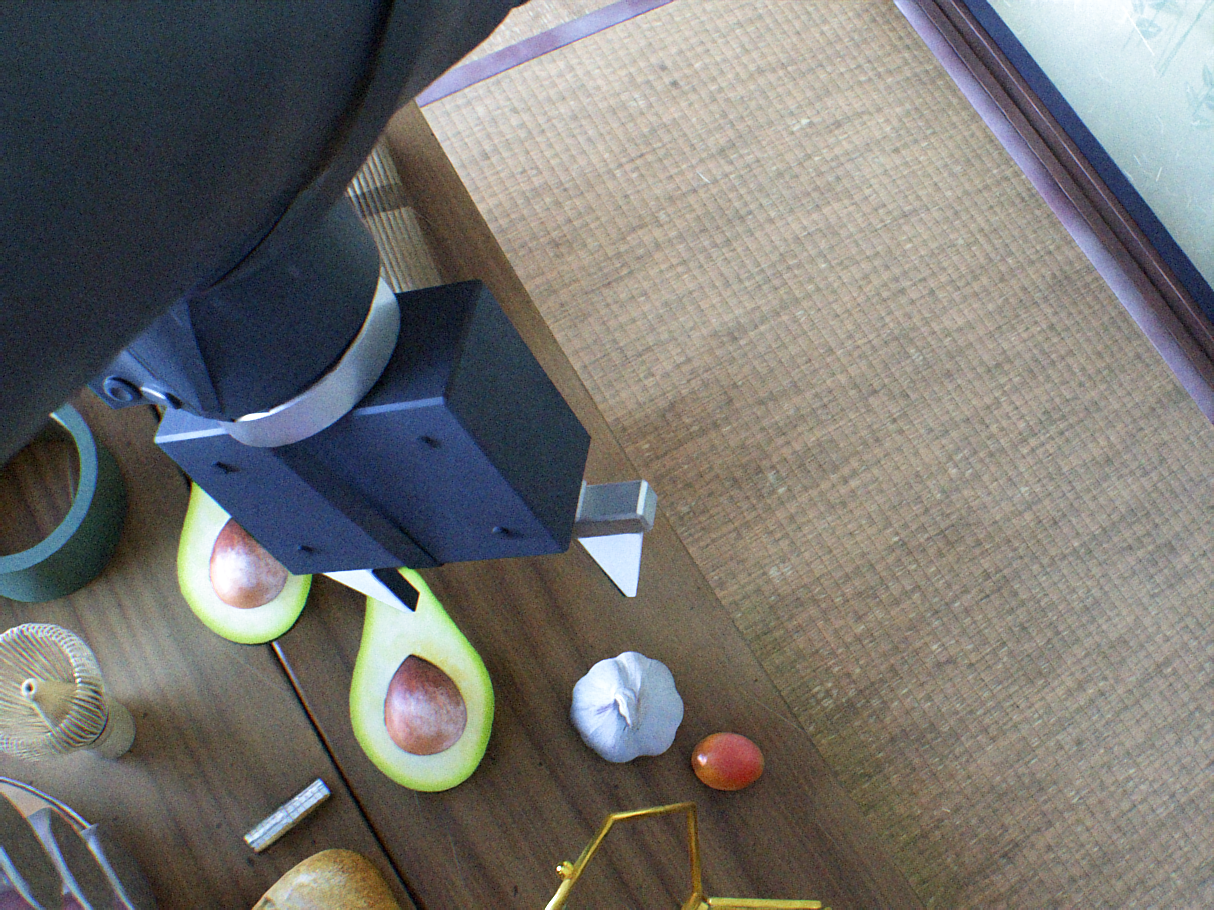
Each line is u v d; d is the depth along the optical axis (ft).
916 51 5.600
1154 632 4.858
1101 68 5.237
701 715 2.106
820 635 4.554
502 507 1.414
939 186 5.368
